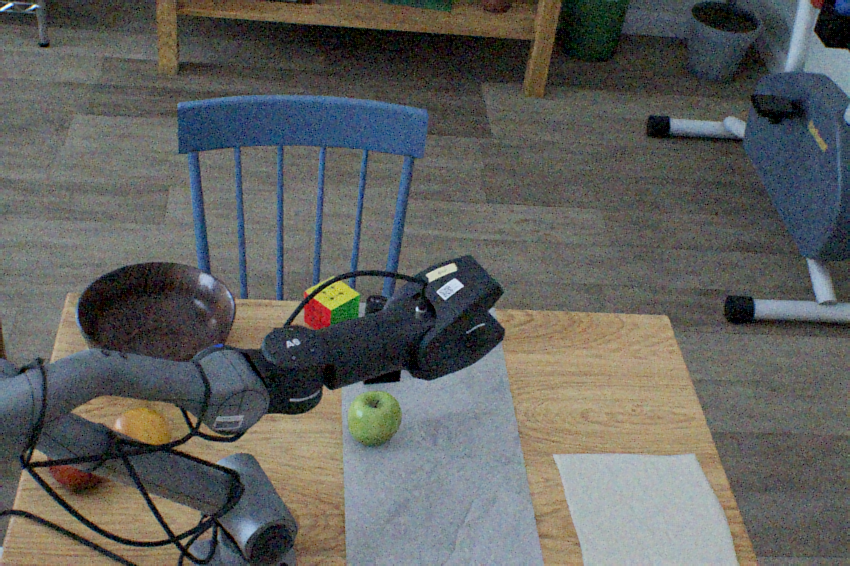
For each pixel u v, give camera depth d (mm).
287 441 1522
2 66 3643
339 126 1951
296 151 3464
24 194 3137
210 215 3164
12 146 3307
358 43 4050
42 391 1004
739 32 4037
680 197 3521
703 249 3320
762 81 3425
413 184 3402
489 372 1672
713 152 3756
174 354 1614
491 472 1521
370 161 3470
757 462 2674
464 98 3836
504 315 1778
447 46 4113
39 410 1004
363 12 3742
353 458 1511
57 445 1073
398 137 1959
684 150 3744
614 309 3054
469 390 1637
